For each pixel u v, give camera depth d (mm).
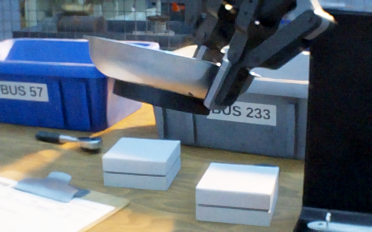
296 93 863
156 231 696
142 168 812
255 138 939
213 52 438
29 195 788
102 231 696
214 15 425
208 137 975
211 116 956
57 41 1301
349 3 6519
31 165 912
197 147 990
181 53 1125
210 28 429
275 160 924
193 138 974
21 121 1118
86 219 718
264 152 942
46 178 820
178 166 883
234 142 958
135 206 765
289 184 829
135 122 1135
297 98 883
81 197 786
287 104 882
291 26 383
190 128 968
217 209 713
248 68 422
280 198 783
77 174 875
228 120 946
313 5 381
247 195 698
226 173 756
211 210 715
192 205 767
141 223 717
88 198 783
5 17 3230
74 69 1014
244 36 409
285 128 911
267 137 930
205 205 718
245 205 702
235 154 954
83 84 1024
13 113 1117
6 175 862
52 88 1063
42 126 1106
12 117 1122
